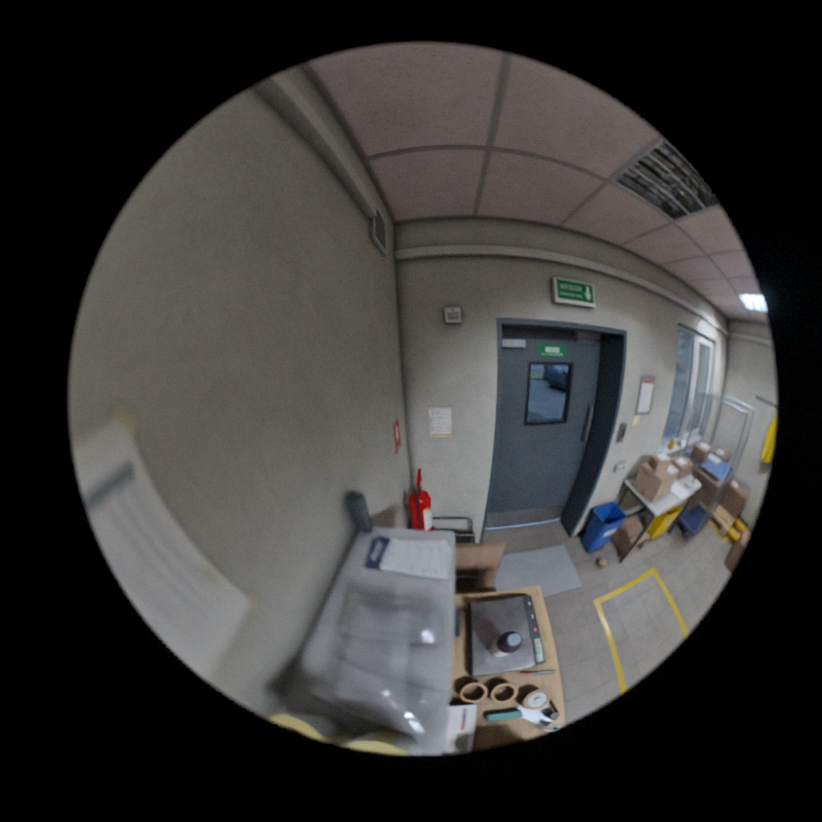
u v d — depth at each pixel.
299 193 0.228
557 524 1.756
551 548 1.473
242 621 0.088
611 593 0.713
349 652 0.163
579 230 0.801
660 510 0.738
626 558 0.952
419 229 0.988
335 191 0.344
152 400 0.077
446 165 0.494
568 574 1.120
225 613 0.073
